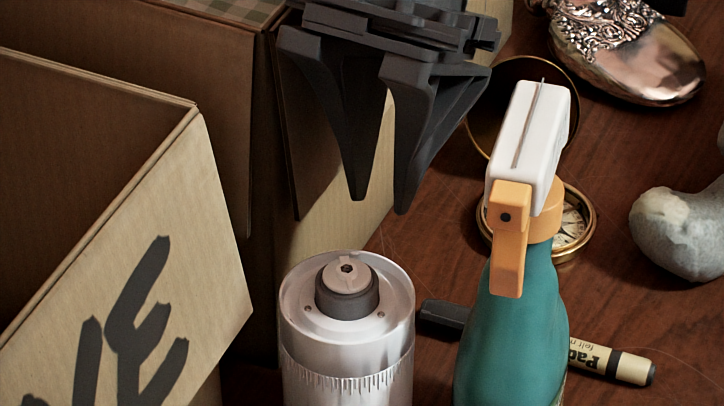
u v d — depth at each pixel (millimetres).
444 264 972
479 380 781
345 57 751
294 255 879
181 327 728
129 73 804
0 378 613
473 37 747
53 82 747
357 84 774
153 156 697
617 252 980
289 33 725
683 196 944
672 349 922
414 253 979
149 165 693
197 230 729
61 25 807
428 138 787
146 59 795
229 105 787
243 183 807
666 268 947
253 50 767
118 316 680
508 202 676
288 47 725
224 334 763
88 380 666
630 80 1068
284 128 800
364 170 812
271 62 780
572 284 960
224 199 747
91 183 779
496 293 729
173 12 776
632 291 956
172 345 721
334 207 913
